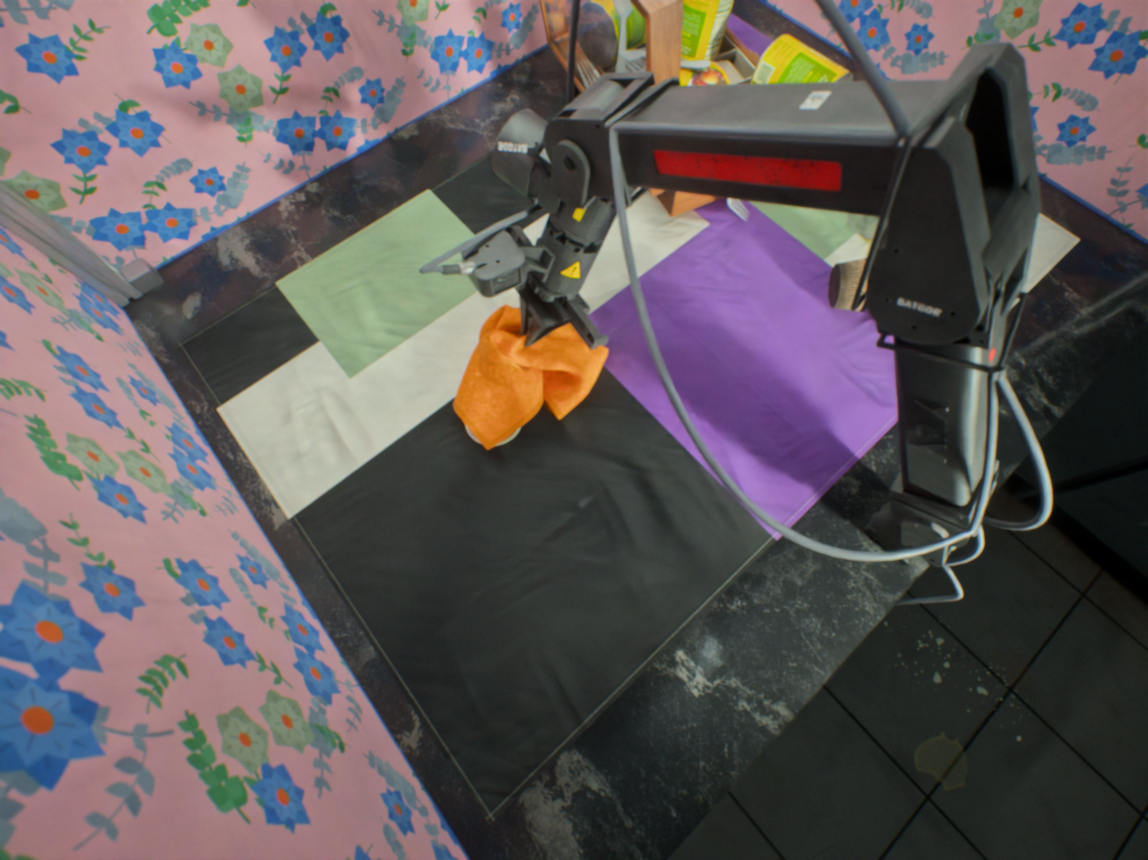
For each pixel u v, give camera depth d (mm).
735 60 778
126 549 352
